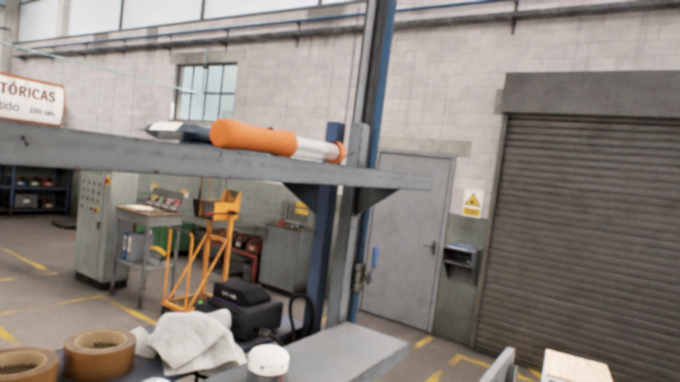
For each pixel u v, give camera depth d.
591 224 4.314
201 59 7.579
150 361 0.813
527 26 4.697
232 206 4.999
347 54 5.945
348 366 0.803
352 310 1.067
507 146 4.770
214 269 6.752
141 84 8.545
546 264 4.514
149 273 6.263
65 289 5.205
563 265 4.429
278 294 6.026
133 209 5.003
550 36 4.572
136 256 5.170
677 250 3.939
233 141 0.555
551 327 4.473
